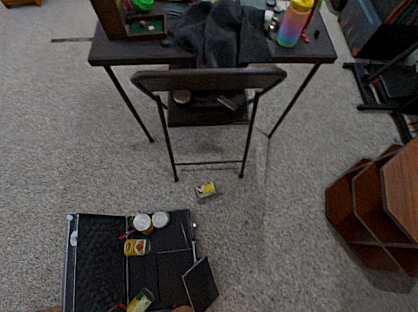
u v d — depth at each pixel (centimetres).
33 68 149.2
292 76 153.8
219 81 60.8
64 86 143.8
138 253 90.7
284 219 115.6
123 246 97.8
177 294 90.4
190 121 84.8
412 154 83.4
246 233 112.2
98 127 132.7
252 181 123.1
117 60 64.0
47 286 98.8
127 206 115.2
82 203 114.8
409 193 77.1
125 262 94.8
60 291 98.4
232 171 125.0
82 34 163.4
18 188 116.3
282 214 116.6
